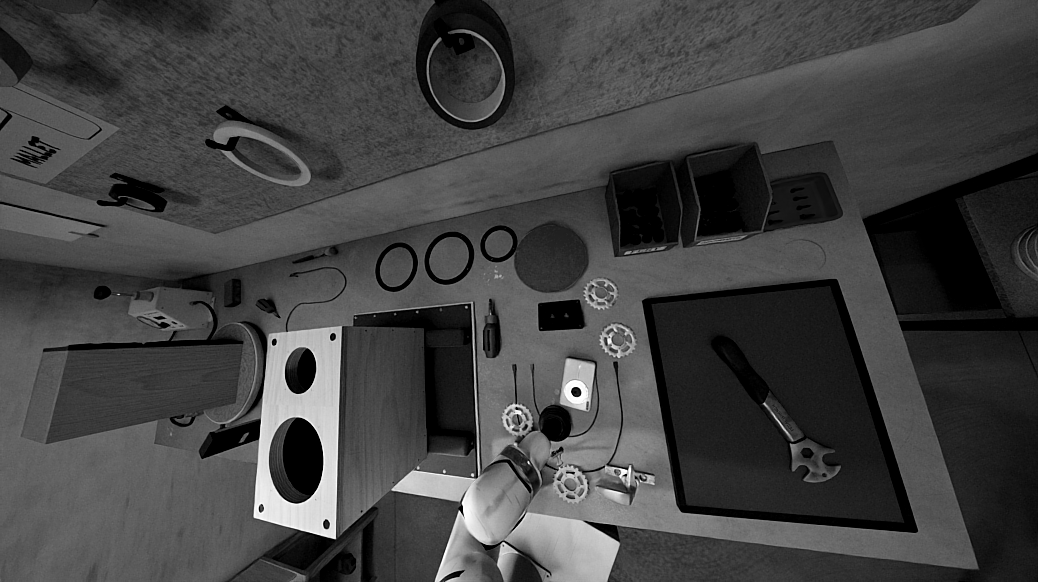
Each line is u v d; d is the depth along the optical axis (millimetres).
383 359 386
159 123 276
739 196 406
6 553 605
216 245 660
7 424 628
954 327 579
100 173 344
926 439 309
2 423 622
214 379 639
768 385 360
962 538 285
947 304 685
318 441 396
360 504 310
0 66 175
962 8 209
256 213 485
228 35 202
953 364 850
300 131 304
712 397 379
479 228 569
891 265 737
